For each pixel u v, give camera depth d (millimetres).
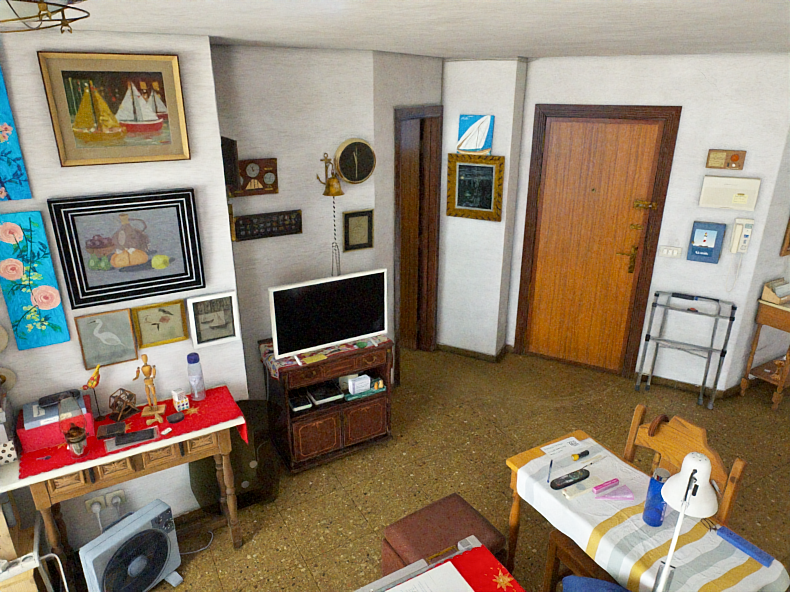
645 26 1957
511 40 2569
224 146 2659
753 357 4145
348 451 3496
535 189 4387
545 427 3867
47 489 2268
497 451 3613
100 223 2341
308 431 3307
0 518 2203
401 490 3264
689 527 2061
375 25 1936
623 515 2118
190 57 2329
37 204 2221
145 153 2348
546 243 4499
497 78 4008
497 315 4614
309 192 3354
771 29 2056
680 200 3935
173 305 2602
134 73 2229
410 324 4914
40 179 2199
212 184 2536
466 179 4349
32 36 2048
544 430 3834
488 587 1930
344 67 3221
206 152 2479
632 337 4393
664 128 3841
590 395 4268
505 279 4621
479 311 4683
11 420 2325
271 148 3156
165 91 2305
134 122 2289
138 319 2544
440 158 4378
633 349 4414
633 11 1564
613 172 4089
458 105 4208
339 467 3460
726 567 1890
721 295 4004
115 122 2255
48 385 2454
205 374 2810
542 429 3845
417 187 4452
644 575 1858
